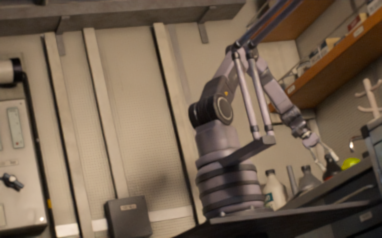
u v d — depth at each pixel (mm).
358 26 2950
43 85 3415
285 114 2770
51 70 3402
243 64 2568
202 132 2313
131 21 3560
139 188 3397
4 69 3249
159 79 3581
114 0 3638
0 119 3198
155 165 3449
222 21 3768
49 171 3307
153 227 3362
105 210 3315
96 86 3450
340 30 3456
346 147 3515
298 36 3777
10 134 3191
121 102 3494
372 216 2381
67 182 3315
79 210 3251
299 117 2764
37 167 3184
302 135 2748
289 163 3639
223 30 3754
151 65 3591
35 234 3189
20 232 3143
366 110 2718
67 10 3366
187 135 3474
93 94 3468
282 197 3365
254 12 3835
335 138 3586
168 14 3575
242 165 2258
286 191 3390
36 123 3331
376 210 2361
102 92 3450
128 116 3483
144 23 3610
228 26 3769
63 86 3395
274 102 2740
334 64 3182
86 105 3443
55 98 3410
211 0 3585
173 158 3483
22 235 3173
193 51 3674
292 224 2222
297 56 3780
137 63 3574
